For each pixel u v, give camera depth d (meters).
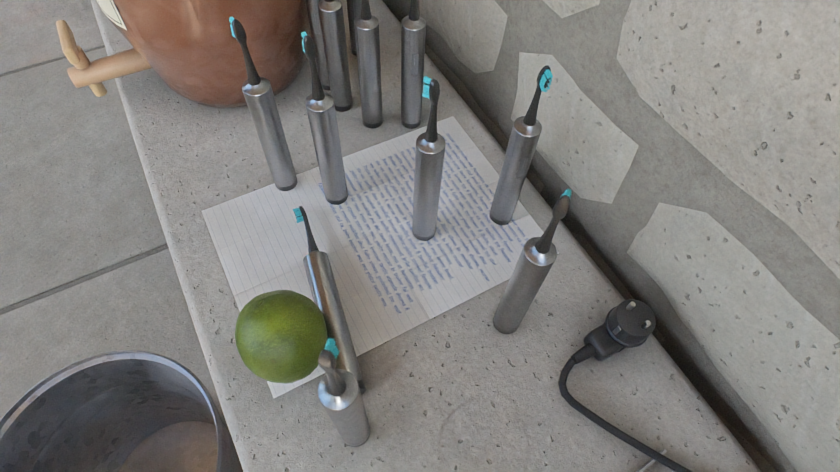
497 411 0.413
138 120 0.560
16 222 0.999
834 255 0.301
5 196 1.031
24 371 0.844
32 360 0.855
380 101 0.546
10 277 0.935
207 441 0.801
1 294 0.916
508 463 0.392
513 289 0.382
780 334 0.353
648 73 0.366
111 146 1.117
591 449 0.401
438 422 0.406
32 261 0.955
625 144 0.427
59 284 0.934
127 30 0.471
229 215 0.499
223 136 0.555
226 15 0.456
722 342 0.402
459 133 0.576
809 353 0.340
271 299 0.380
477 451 0.396
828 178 0.279
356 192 0.523
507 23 0.512
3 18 1.334
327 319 0.423
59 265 0.954
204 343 0.431
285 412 0.403
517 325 0.437
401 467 0.386
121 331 0.893
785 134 0.291
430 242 0.496
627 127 0.421
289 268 0.472
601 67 0.420
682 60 0.332
